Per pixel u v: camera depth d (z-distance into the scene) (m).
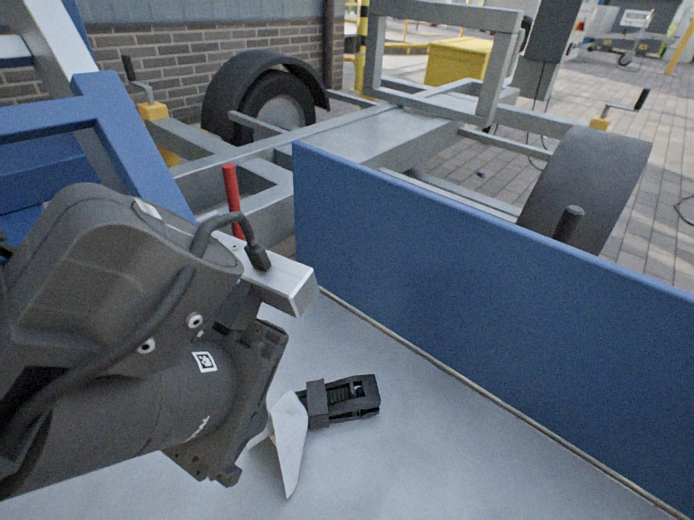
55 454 0.129
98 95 0.435
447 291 0.403
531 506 0.344
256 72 1.508
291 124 1.856
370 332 0.500
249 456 0.362
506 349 0.387
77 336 0.125
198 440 0.221
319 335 0.490
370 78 1.579
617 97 4.281
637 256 1.613
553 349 0.351
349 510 0.331
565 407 0.372
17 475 0.126
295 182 0.485
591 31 5.888
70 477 0.144
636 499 0.355
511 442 0.391
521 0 6.280
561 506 0.346
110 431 0.147
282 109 1.768
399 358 0.469
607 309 0.302
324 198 0.463
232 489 0.338
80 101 0.422
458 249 0.369
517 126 1.719
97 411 0.142
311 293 0.228
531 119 1.669
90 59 0.463
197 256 0.136
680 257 1.631
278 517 0.323
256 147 1.071
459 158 2.394
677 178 2.382
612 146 0.927
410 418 0.405
